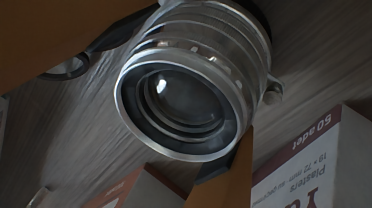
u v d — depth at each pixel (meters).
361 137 0.140
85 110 0.215
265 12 0.137
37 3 0.080
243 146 0.124
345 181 0.122
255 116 0.173
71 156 0.255
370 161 0.134
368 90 0.144
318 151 0.143
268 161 0.187
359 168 0.129
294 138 0.173
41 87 0.215
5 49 0.067
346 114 0.145
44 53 0.076
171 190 0.228
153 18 0.156
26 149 0.271
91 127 0.224
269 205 0.156
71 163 0.262
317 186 0.128
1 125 0.249
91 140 0.233
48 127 0.241
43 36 0.076
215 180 0.113
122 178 0.248
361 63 0.137
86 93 0.204
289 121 0.167
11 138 0.268
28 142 0.263
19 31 0.072
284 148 0.177
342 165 0.126
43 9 0.080
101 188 0.270
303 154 0.154
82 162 0.255
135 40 0.167
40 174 0.290
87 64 0.182
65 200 0.305
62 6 0.086
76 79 0.200
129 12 0.109
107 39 0.108
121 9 0.106
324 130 0.148
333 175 0.123
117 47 0.174
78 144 0.242
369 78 0.140
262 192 0.171
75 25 0.086
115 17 0.102
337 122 0.142
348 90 0.147
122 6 0.108
